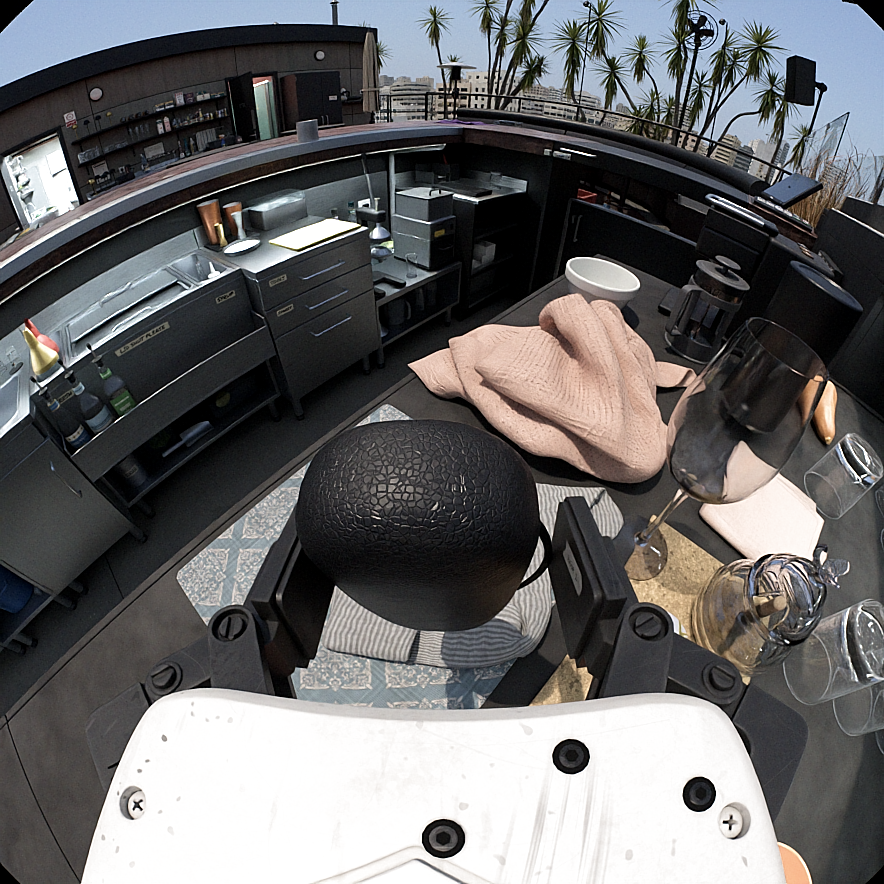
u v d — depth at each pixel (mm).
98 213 685
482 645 246
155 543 1218
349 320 1500
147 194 773
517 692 245
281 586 81
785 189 1027
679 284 1661
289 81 4041
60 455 765
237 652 66
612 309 430
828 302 253
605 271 603
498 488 71
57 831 108
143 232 1046
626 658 63
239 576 291
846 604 261
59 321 925
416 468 69
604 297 531
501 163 1838
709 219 458
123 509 1076
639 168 1210
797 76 2156
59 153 3888
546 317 463
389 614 113
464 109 5591
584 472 379
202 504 1349
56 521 813
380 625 260
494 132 1490
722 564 305
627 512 348
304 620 90
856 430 452
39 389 703
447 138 1542
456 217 1759
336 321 1447
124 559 1156
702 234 482
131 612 257
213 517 1316
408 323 1883
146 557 1175
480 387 404
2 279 534
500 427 379
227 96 3591
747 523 326
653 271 1718
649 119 4447
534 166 1736
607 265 596
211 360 1087
